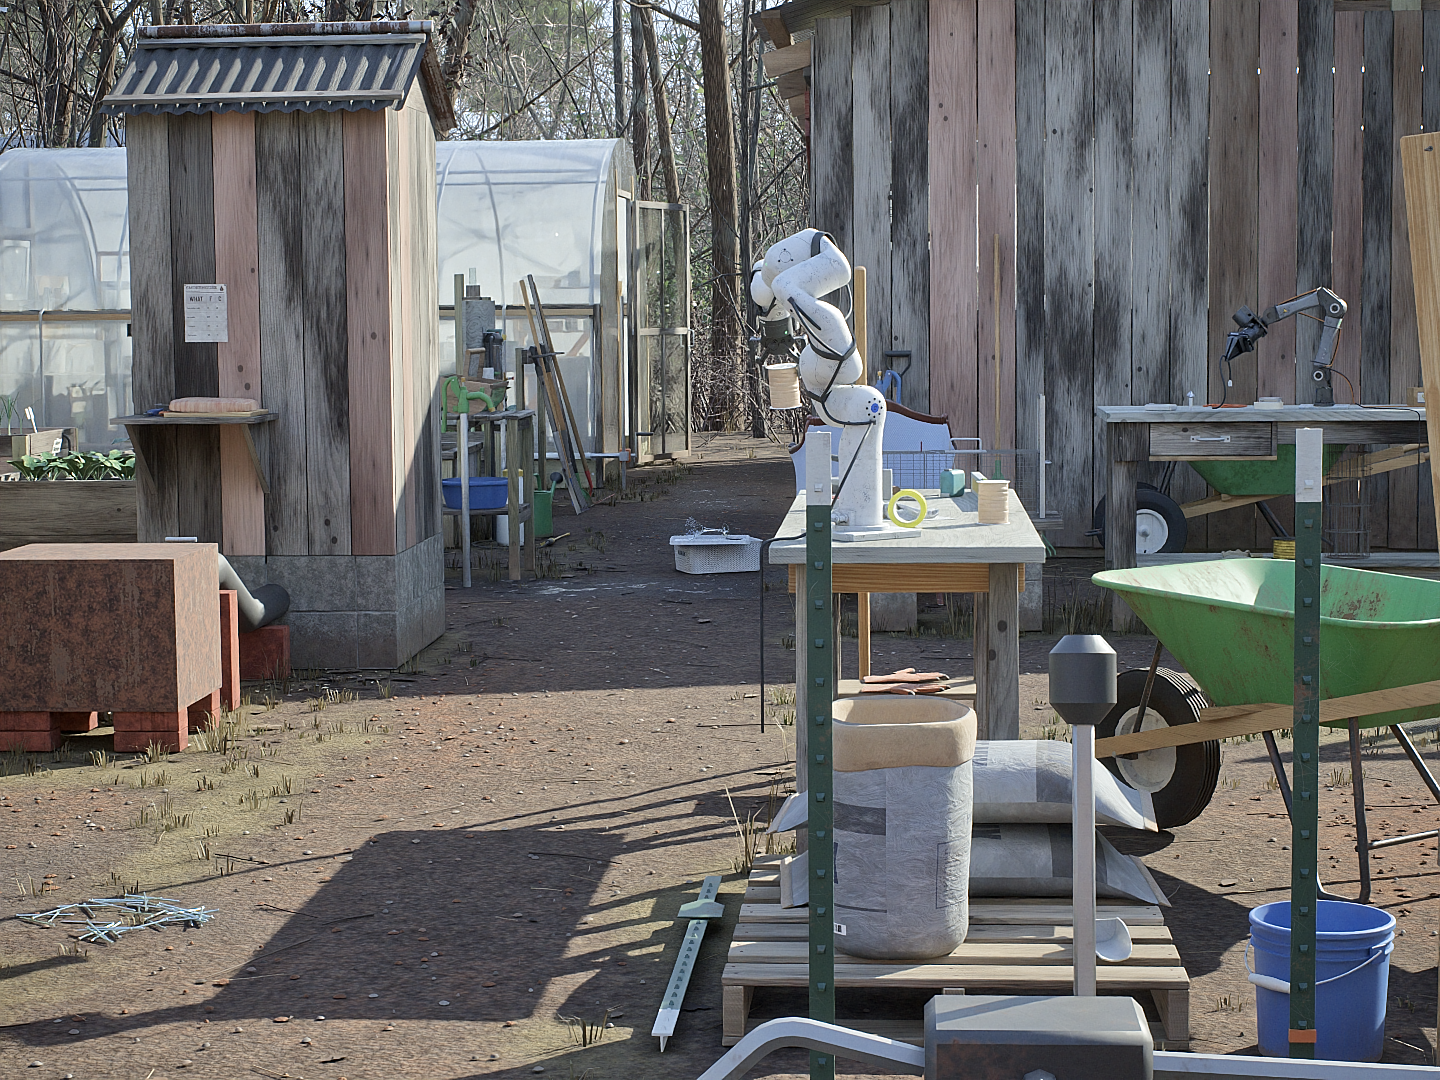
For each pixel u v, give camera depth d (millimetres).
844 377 5628
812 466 3585
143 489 9138
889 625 10015
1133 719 6294
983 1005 1423
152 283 9069
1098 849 5025
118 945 5245
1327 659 5447
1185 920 5369
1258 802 6598
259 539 9124
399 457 9185
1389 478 12590
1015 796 4957
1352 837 6167
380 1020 4680
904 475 10791
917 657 9304
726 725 7841
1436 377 3845
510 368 18499
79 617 7447
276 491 9104
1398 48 12404
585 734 7734
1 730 7510
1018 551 5457
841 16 13568
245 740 7683
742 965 4560
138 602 7430
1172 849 6058
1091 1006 1418
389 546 9092
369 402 9051
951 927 4580
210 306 9058
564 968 5038
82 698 7468
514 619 10525
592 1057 4443
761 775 7044
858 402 5636
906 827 4521
